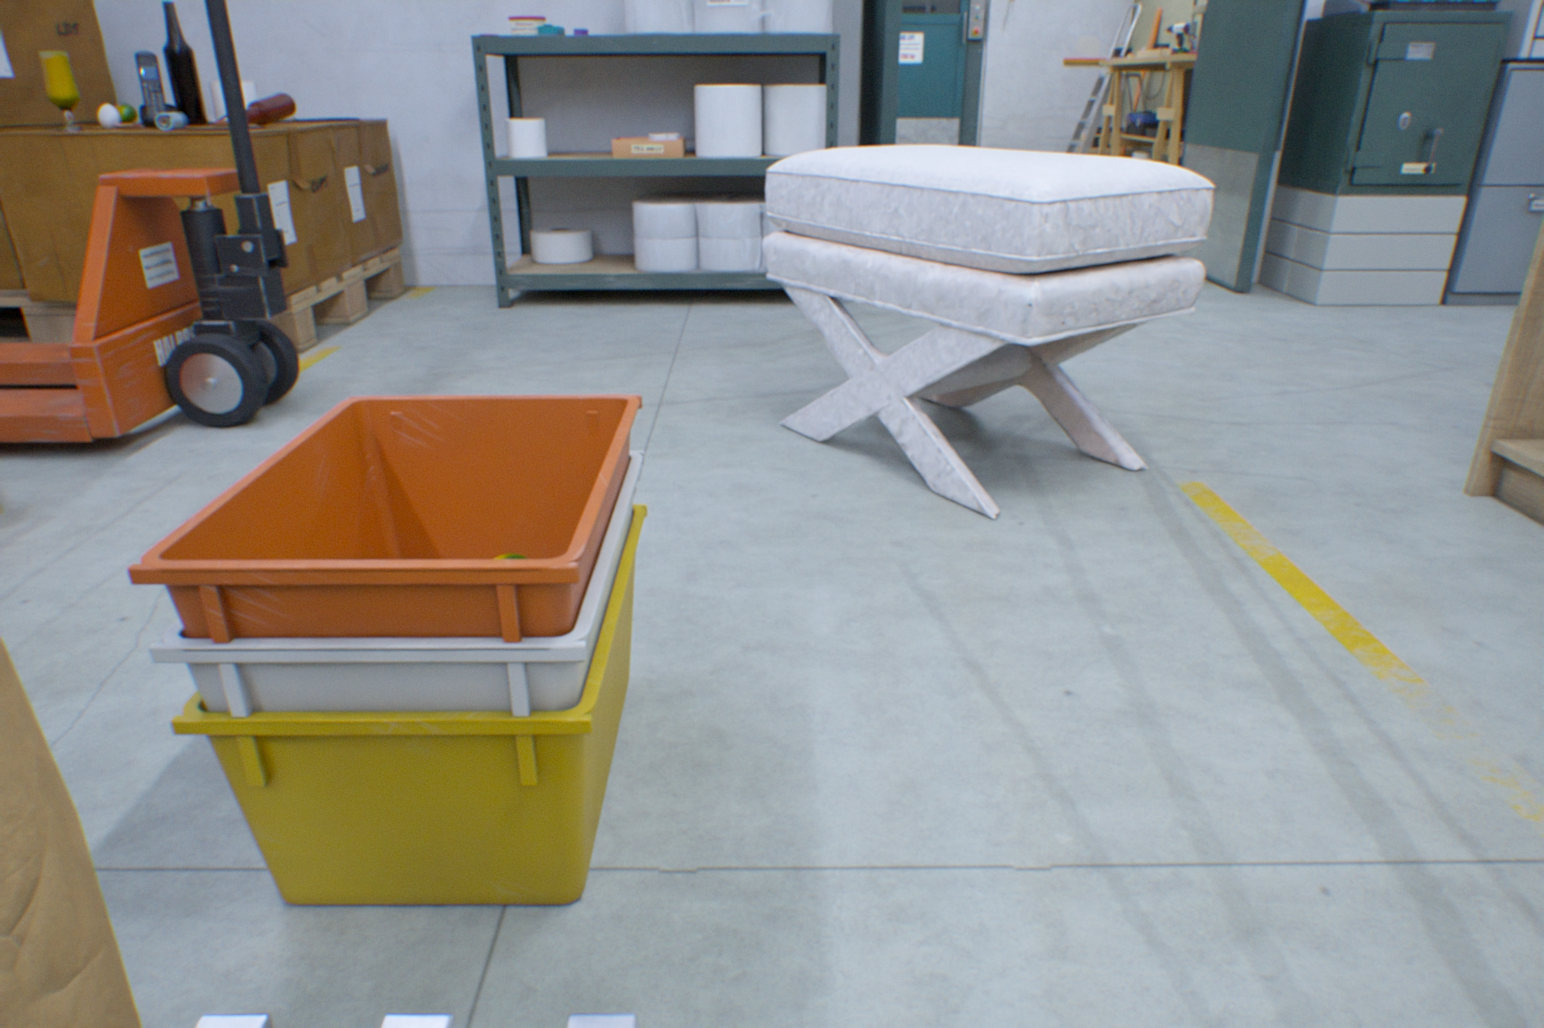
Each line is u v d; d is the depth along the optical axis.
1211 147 3.379
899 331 2.714
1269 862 0.858
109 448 1.851
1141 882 0.838
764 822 0.908
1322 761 0.987
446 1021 0.561
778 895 0.826
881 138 3.012
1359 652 1.176
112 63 3.096
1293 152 3.142
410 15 3.051
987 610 1.275
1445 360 2.429
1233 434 1.914
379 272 3.115
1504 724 1.043
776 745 1.015
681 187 3.253
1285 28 2.901
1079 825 0.903
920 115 9.210
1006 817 0.913
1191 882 0.837
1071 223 1.361
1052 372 1.830
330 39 3.075
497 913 0.807
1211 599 1.300
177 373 1.908
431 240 3.312
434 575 0.666
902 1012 0.720
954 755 0.999
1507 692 1.098
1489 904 0.813
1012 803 0.931
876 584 1.342
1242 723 1.047
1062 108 9.162
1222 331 2.716
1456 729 1.034
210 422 1.946
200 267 1.895
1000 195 1.372
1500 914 0.803
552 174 2.863
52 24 2.645
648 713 1.067
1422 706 1.073
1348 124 2.846
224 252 1.870
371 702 0.719
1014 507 1.585
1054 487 1.663
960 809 0.924
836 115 2.805
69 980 0.385
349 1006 0.724
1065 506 1.588
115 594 1.316
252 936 0.784
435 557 1.073
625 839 0.888
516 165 2.852
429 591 0.681
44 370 2.118
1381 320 2.844
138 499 1.620
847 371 1.751
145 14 3.043
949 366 1.540
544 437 1.034
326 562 0.669
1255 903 0.815
